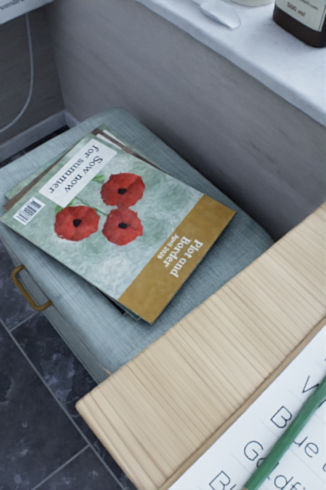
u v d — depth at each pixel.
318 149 0.622
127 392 0.306
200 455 0.281
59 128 1.328
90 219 0.686
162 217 0.683
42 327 1.008
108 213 0.690
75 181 0.724
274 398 0.297
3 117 1.180
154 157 0.776
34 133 1.275
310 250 0.364
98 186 0.717
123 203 0.698
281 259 0.360
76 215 0.691
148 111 0.937
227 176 0.843
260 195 0.794
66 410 0.913
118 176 0.725
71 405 0.919
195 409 0.300
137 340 0.607
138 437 0.291
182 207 0.690
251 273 0.354
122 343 0.605
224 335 0.327
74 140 0.796
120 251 0.657
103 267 0.645
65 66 1.137
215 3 0.635
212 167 0.866
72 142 0.792
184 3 0.651
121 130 0.810
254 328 0.330
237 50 0.591
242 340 0.325
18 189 0.733
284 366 0.311
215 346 0.323
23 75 1.133
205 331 0.329
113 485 0.838
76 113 1.258
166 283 0.629
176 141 0.917
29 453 0.867
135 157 0.743
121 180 0.721
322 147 0.614
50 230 0.679
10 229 0.705
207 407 0.301
